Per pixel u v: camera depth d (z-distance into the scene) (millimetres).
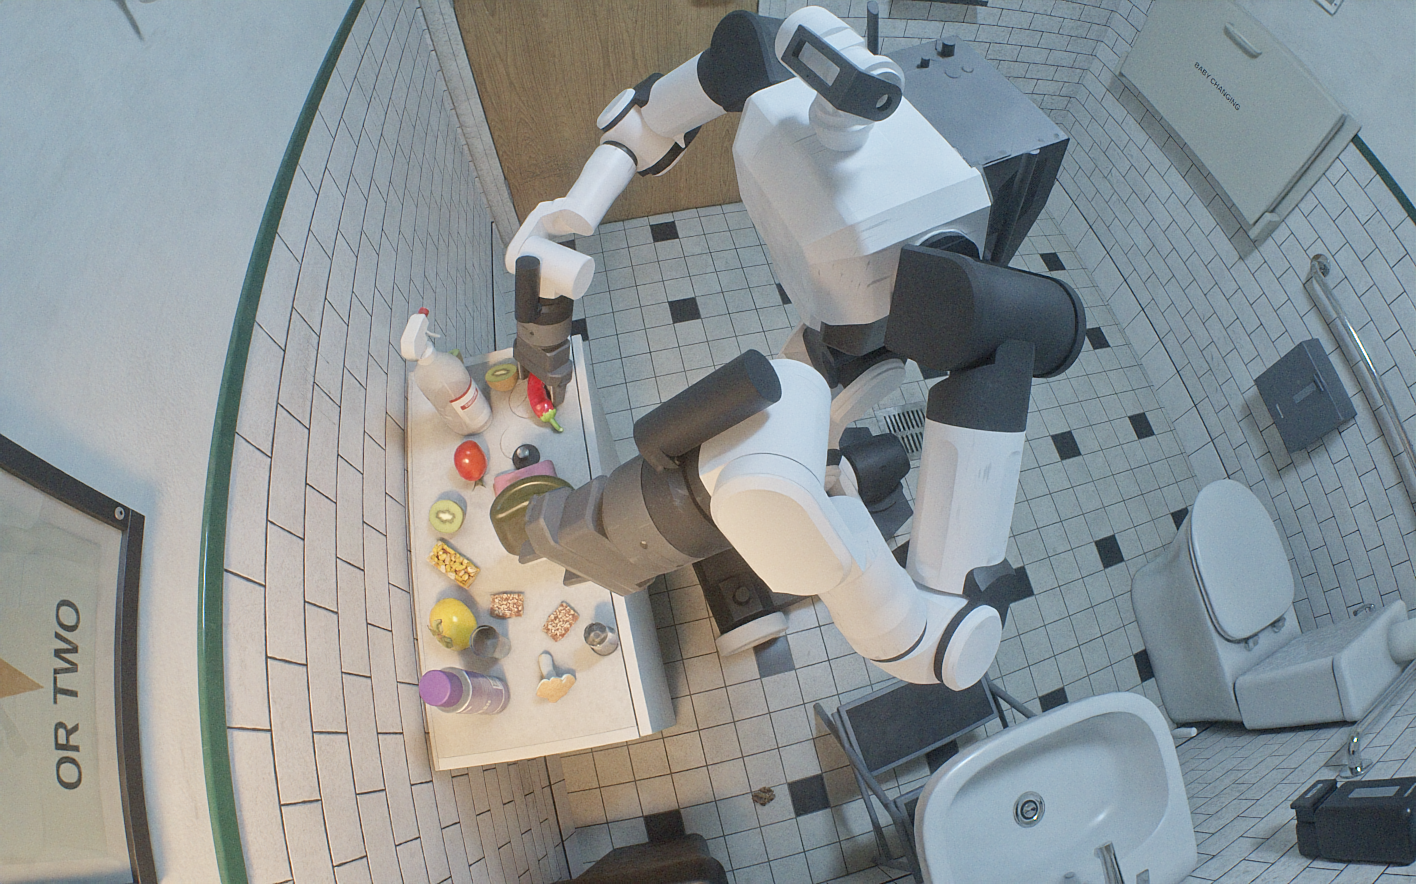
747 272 2202
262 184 589
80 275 294
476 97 1603
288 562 572
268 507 553
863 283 531
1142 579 1690
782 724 1591
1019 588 1754
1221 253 1587
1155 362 2042
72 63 240
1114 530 1835
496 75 1563
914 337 483
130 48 308
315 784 503
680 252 2234
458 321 1481
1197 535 1354
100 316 320
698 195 2261
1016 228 600
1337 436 1265
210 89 455
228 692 416
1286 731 1045
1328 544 1338
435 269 1330
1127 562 1791
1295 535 1479
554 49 1539
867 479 1515
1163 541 1822
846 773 1539
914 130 507
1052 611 1725
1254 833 708
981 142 490
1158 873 709
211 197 481
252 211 568
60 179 257
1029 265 2290
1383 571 1118
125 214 344
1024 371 450
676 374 2017
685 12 1528
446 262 1434
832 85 406
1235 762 1063
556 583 894
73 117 257
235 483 499
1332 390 1200
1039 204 571
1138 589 1701
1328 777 709
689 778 1527
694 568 1652
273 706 477
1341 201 1056
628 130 803
